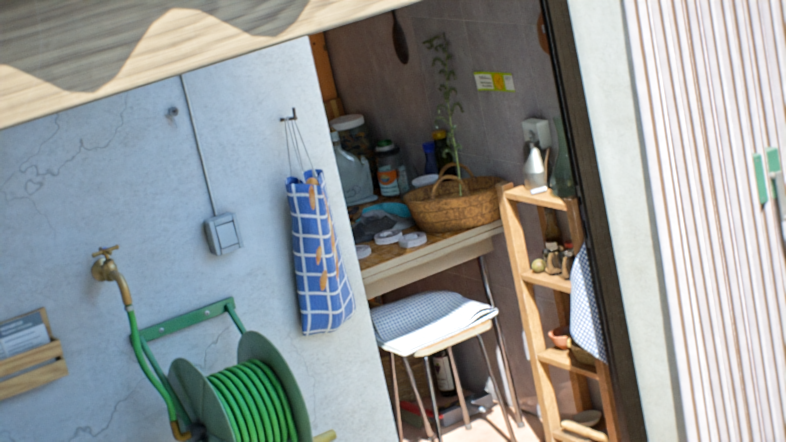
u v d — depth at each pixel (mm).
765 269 5057
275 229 4342
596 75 4978
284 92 4307
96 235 4113
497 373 6383
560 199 5405
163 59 1565
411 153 6411
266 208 4323
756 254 5058
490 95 5843
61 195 4058
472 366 6524
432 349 5789
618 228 5121
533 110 5656
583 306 5368
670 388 5150
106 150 4098
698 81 4866
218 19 1586
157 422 4251
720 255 4959
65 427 4135
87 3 1523
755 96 4939
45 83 1514
